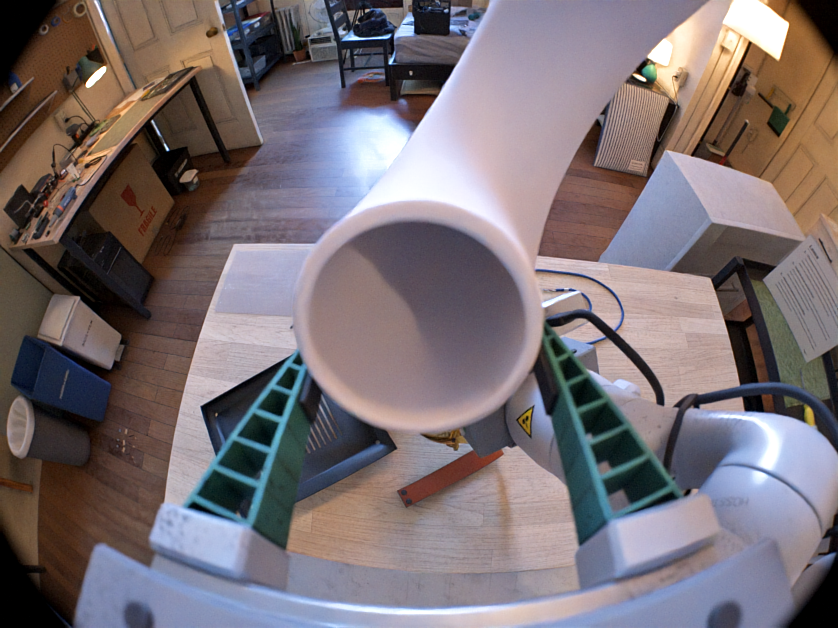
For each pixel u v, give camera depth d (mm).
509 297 119
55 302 994
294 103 2414
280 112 2349
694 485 127
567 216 1763
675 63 1521
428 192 80
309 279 79
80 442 1009
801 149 1245
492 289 135
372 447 484
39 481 894
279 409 90
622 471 59
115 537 881
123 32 1039
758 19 632
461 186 88
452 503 480
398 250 143
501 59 96
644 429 134
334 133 2139
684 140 1768
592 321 180
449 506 477
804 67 968
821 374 487
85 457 1024
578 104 101
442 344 126
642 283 677
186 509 52
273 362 588
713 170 905
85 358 1094
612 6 64
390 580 521
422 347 125
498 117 101
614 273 688
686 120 1625
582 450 66
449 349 123
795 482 57
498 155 100
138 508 981
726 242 840
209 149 2079
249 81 2516
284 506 68
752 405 779
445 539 451
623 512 51
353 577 520
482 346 115
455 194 83
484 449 243
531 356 84
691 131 1685
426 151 102
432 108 117
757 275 642
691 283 681
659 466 58
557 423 84
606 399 76
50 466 963
